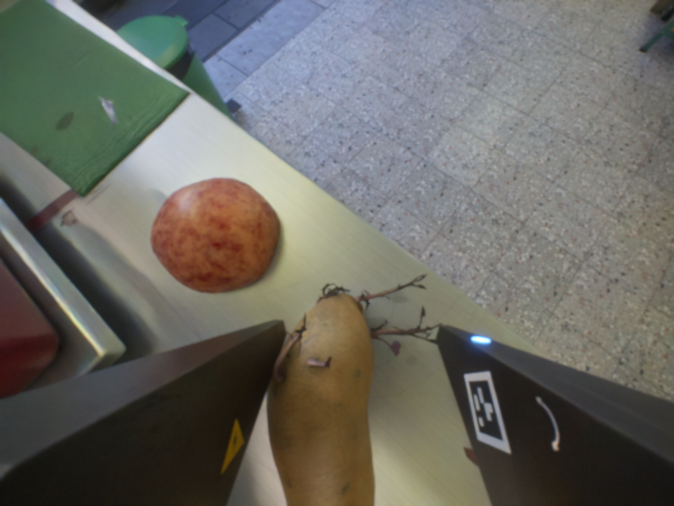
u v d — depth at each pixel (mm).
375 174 1187
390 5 1509
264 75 1389
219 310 150
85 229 168
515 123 1236
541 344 951
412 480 123
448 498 120
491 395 64
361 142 1240
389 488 122
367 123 1272
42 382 118
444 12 1473
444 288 148
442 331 103
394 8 1500
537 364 58
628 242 1048
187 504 50
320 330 104
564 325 967
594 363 926
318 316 111
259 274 150
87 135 189
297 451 87
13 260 136
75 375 118
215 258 128
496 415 62
